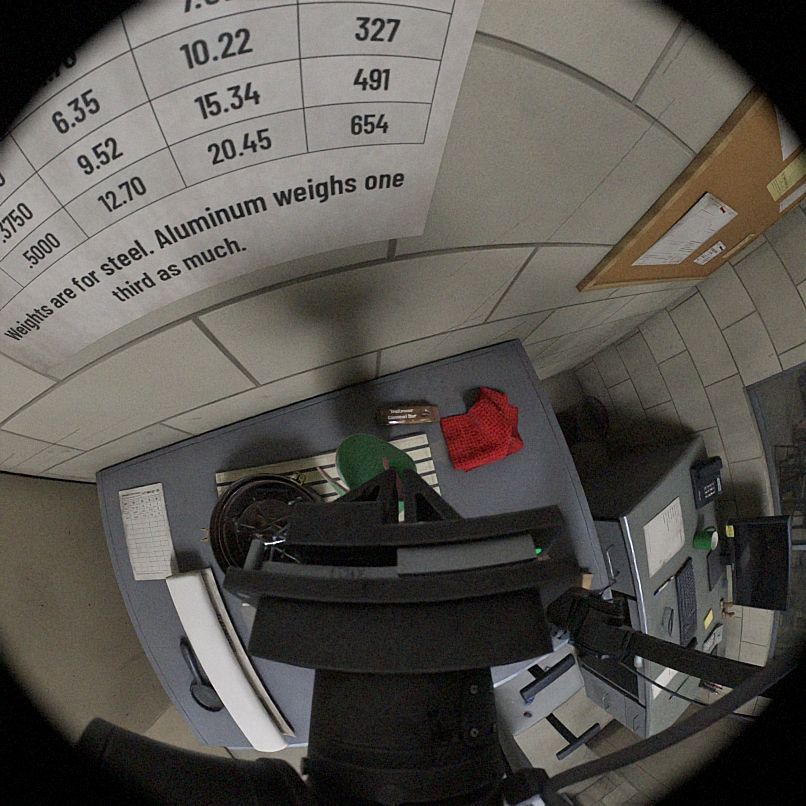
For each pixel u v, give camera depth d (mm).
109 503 397
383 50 75
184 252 150
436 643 52
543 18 53
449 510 108
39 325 107
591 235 299
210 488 453
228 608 388
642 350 1154
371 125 120
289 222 172
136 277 143
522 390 594
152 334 205
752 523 507
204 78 57
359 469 223
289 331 309
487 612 57
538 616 53
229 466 471
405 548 74
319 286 258
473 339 553
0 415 126
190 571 393
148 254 134
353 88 94
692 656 145
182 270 163
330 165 140
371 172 155
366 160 145
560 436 574
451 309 401
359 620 58
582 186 207
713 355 765
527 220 250
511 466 540
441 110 119
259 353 325
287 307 268
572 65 83
